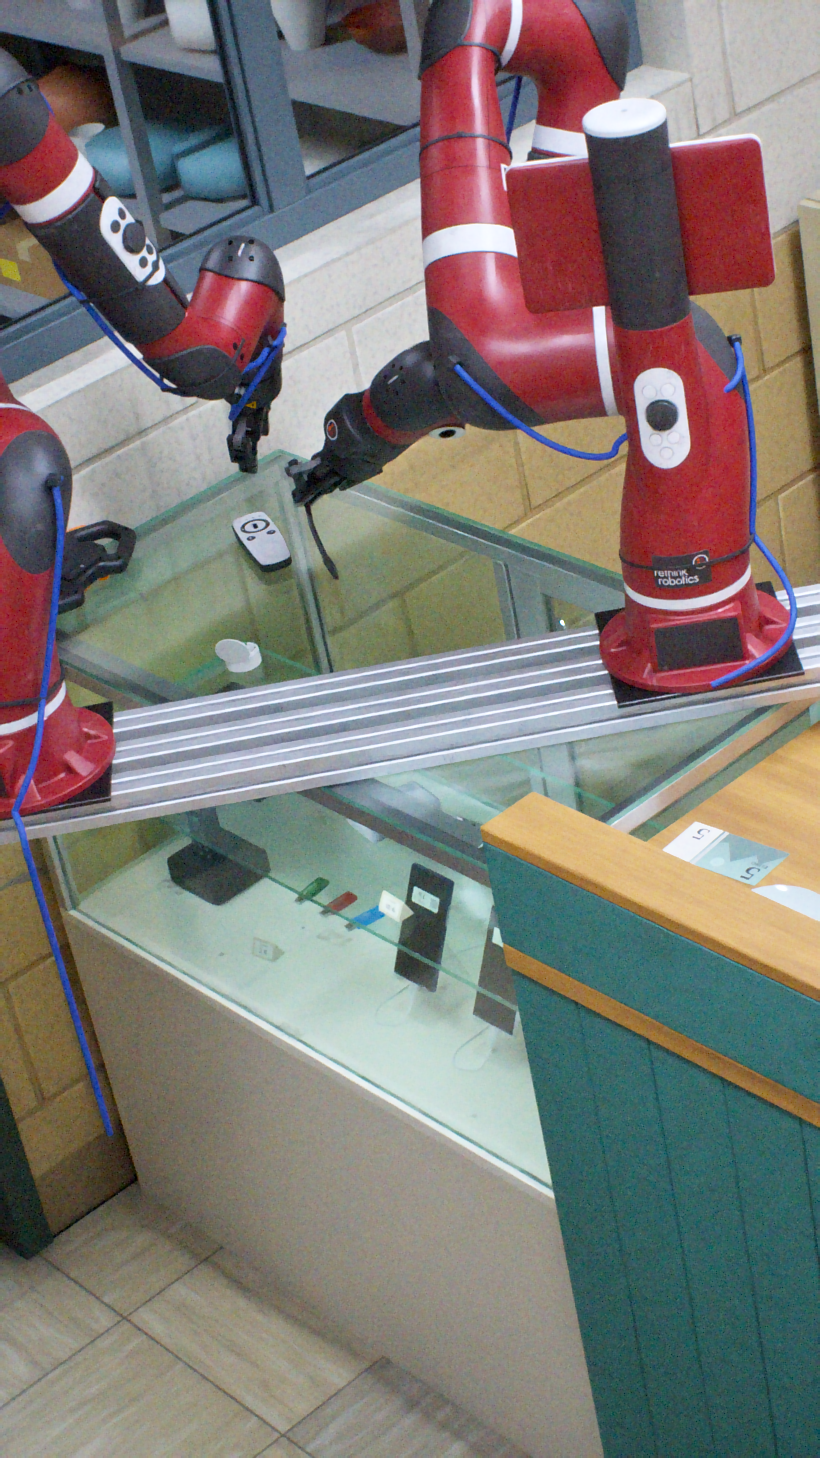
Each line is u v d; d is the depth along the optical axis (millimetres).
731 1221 2808
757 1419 2957
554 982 2835
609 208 2818
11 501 2938
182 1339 3773
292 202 3840
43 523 2946
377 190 3931
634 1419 3164
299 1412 3625
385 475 3972
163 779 3072
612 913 2695
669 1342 3019
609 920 2705
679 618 3020
